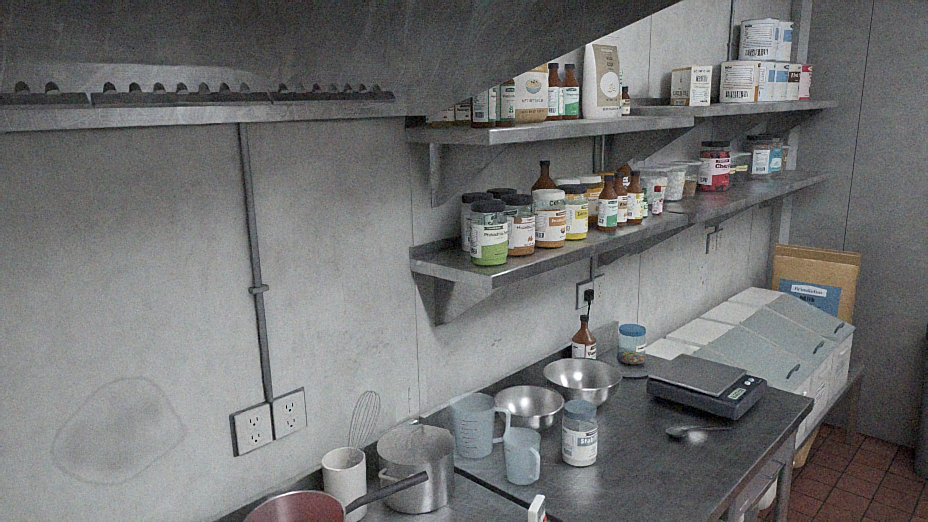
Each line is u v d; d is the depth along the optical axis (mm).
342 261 1517
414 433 1536
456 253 1709
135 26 1079
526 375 2079
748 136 3105
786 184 2904
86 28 1027
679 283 2912
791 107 2757
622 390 2118
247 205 1308
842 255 3260
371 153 1532
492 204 1539
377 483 1627
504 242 1569
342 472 1435
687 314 3028
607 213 1943
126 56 1076
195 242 1252
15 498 1090
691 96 2207
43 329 1083
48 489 1126
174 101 1131
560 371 2126
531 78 1678
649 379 2052
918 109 3133
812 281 3326
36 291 1068
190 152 1219
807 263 3362
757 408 1978
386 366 1670
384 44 1460
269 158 1340
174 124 1149
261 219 1347
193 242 1249
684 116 2082
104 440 1182
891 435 3481
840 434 3576
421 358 1756
